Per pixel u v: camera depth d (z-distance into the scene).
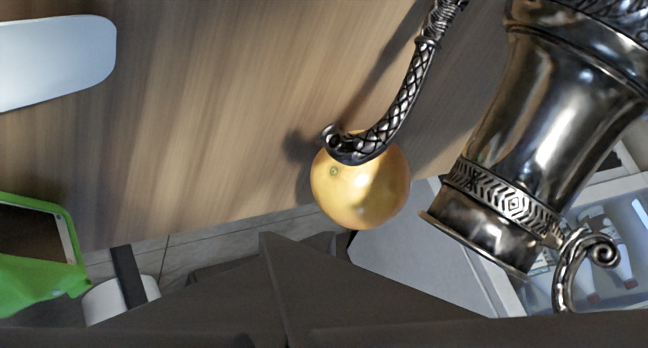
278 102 0.511
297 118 0.535
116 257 1.888
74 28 0.368
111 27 0.375
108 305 2.317
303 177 0.607
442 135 0.636
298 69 0.489
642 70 0.359
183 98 0.471
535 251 0.388
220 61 0.455
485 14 0.516
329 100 0.532
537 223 0.380
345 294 0.077
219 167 0.550
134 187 0.531
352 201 0.535
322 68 0.498
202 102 0.481
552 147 0.374
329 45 0.481
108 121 0.462
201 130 0.505
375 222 0.551
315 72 0.499
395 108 0.434
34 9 0.372
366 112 0.562
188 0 0.405
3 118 0.426
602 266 0.371
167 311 0.073
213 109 0.491
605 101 0.371
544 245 0.388
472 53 0.550
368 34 0.486
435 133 0.629
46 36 0.368
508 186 0.376
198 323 0.069
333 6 0.452
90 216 0.540
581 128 0.374
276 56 0.470
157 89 0.455
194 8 0.411
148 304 0.075
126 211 0.552
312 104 0.528
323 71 0.501
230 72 0.467
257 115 0.514
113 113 0.458
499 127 0.384
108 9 0.390
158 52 0.429
